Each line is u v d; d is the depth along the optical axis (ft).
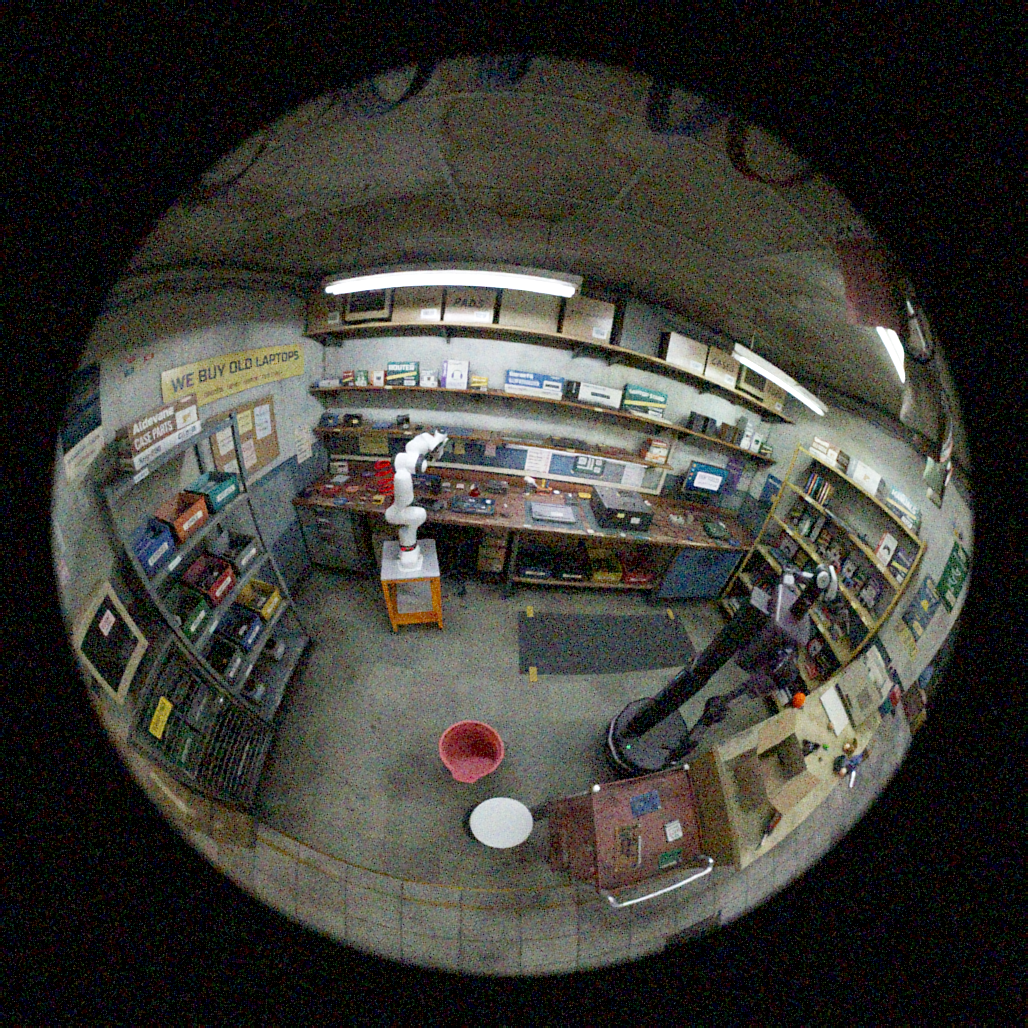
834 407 4.295
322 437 7.531
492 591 8.238
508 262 4.943
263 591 4.518
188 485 2.617
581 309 5.267
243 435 4.157
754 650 2.222
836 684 2.186
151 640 1.244
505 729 4.811
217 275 1.721
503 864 2.244
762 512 7.860
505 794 3.576
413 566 5.827
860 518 3.599
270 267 2.965
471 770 3.930
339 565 7.604
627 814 1.825
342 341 6.339
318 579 7.362
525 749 4.455
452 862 2.170
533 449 8.161
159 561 1.588
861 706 1.284
